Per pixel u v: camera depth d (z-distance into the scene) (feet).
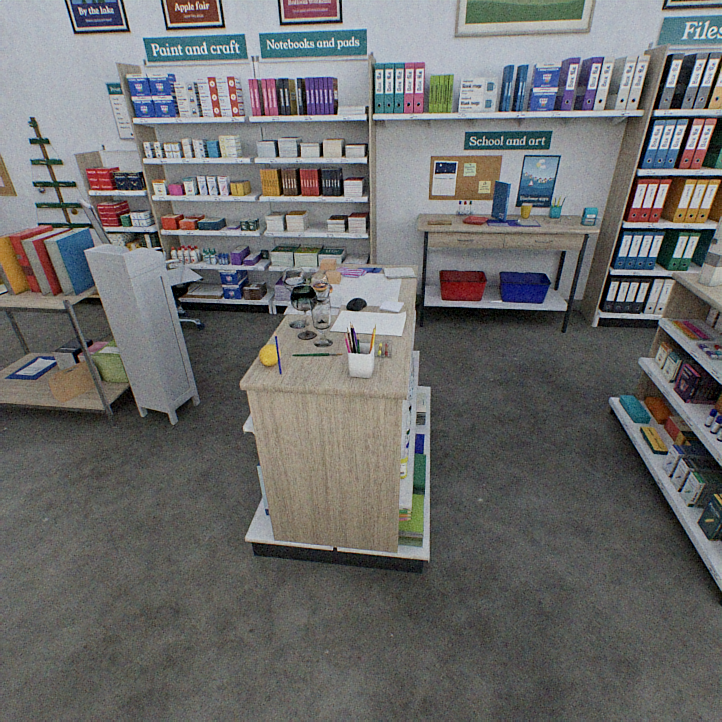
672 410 8.787
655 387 8.904
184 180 12.440
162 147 12.175
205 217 13.970
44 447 8.713
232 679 5.118
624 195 11.290
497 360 11.388
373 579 6.172
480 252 13.551
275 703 4.905
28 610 5.865
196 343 12.484
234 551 6.597
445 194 12.813
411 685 5.036
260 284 14.127
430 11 10.773
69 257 8.027
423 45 11.131
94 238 14.997
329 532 6.038
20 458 8.447
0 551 6.662
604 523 6.930
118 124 12.991
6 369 10.348
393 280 7.665
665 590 5.966
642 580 6.096
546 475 7.843
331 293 7.177
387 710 4.831
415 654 5.320
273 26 11.338
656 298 12.371
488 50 11.012
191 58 11.896
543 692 4.956
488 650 5.346
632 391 10.074
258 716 4.802
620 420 8.690
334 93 11.115
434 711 4.817
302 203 13.357
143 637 5.542
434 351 11.858
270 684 5.067
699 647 5.337
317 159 11.643
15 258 8.253
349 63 11.404
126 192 12.764
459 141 12.106
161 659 5.316
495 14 10.618
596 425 9.035
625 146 11.380
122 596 6.014
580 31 10.553
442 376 10.759
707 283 7.170
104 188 12.856
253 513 7.211
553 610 5.755
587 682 5.034
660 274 11.986
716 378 6.544
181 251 13.618
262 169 12.097
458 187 12.675
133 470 8.117
